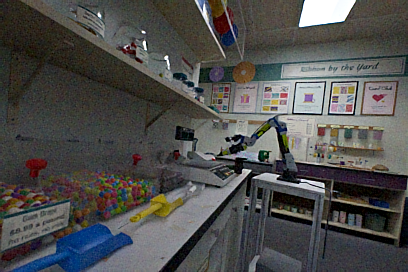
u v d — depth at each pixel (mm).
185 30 1252
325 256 1831
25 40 449
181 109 1263
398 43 2605
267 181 1160
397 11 2186
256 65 3349
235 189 835
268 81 3267
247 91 3398
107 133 836
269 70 3263
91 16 490
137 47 648
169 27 1199
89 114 746
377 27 2486
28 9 326
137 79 676
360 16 2321
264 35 2915
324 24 2493
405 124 2566
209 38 1320
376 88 2685
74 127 695
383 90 2655
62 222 306
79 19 471
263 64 3303
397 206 2241
